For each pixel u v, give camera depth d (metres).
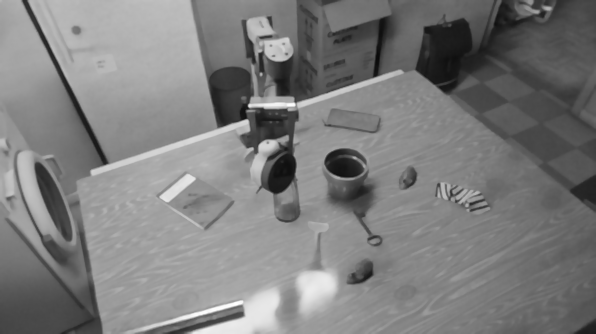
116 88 1.804
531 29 3.431
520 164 1.427
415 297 1.107
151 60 1.796
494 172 1.405
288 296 1.118
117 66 1.745
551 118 2.663
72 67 1.665
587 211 1.284
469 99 2.819
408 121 1.596
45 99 1.867
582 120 2.637
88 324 1.813
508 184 1.367
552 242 1.211
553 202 1.311
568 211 1.286
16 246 1.389
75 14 1.551
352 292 1.121
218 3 2.412
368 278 1.148
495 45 3.278
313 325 1.062
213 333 1.055
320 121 1.610
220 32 2.531
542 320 1.056
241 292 1.130
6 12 1.596
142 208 1.339
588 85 2.524
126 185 1.409
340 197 1.324
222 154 1.499
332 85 2.701
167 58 1.824
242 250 1.221
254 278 1.157
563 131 2.576
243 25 1.179
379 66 2.936
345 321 1.067
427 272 1.156
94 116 1.839
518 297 1.099
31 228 1.447
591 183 1.690
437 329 1.047
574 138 2.531
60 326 1.743
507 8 3.288
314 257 1.198
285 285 1.140
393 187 1.371
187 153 1.508
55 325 1.725
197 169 1.451
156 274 1.174
